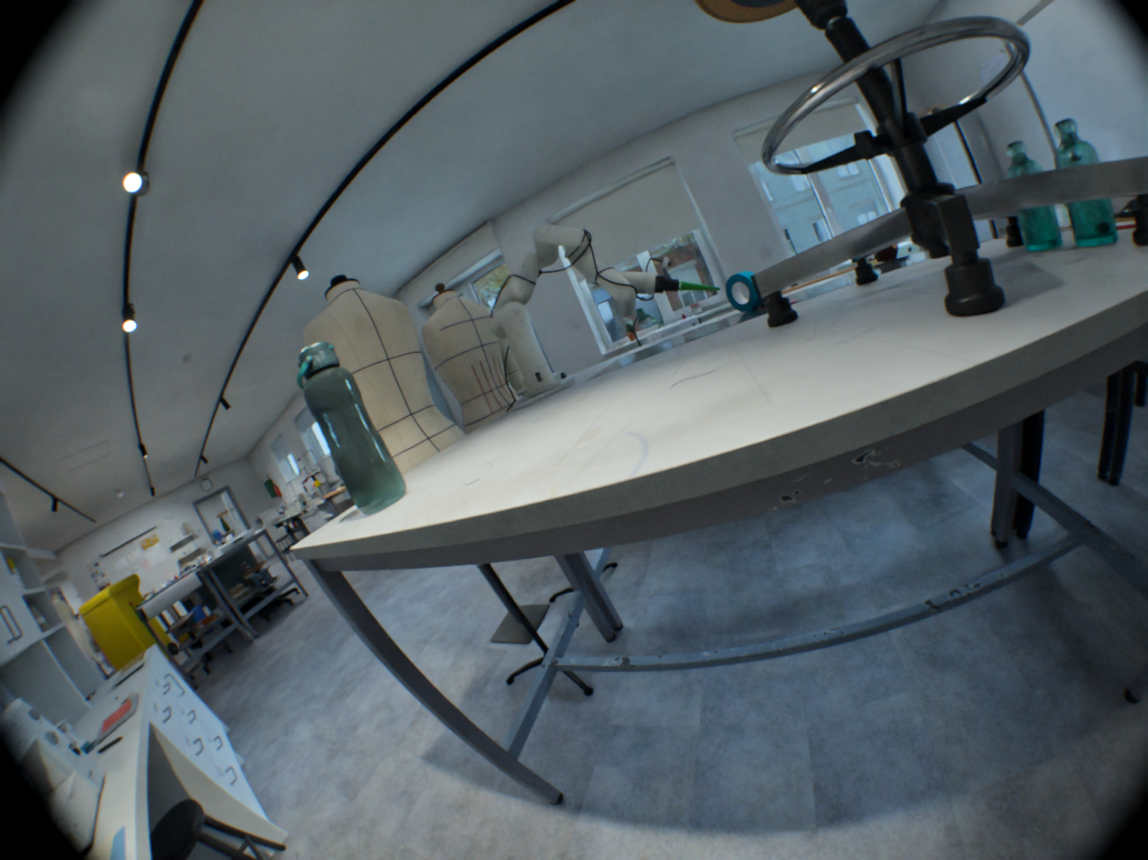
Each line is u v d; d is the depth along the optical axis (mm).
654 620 1238
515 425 671
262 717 1088
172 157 524
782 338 395
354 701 1195
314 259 1842
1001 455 640
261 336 2270
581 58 1207
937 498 1010
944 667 503
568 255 1097
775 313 495
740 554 1384
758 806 459
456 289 3273
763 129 1936
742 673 850
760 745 609
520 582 1890
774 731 628
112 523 2770
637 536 226
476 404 1245
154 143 419
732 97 1864
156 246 769
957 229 151
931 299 260
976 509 834
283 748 876
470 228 2702
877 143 300
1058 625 335
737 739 654
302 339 2891
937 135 1261
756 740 628
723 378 328
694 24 1080
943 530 871
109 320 786
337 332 745
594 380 881
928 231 304
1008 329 123
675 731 753
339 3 465
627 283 1005
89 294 575
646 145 2195
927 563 811
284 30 439
